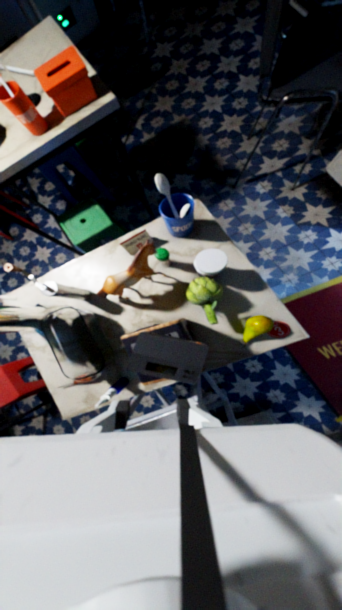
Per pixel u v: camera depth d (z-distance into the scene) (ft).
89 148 3.964
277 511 0.171
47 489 0.181
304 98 2.197
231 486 0.190
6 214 2.452
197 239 1.442
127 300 1.528
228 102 3.927
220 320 1.373
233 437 0.268
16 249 4.814
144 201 3.212
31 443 0.244
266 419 3.025
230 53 3.979
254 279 1.343
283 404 3.402
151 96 4.294
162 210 1.238
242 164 3.795
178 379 0.809
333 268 3.368
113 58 4.559
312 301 3.390
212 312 1.174
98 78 1.709
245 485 0.191
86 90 1.615
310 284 3.427
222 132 3.916
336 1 2.085
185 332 0.970
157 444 0.249
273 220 3.617
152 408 3.876
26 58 1.898
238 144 3.835
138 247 1.485
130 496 0.177
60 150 1.981
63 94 1.593
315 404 3.303
